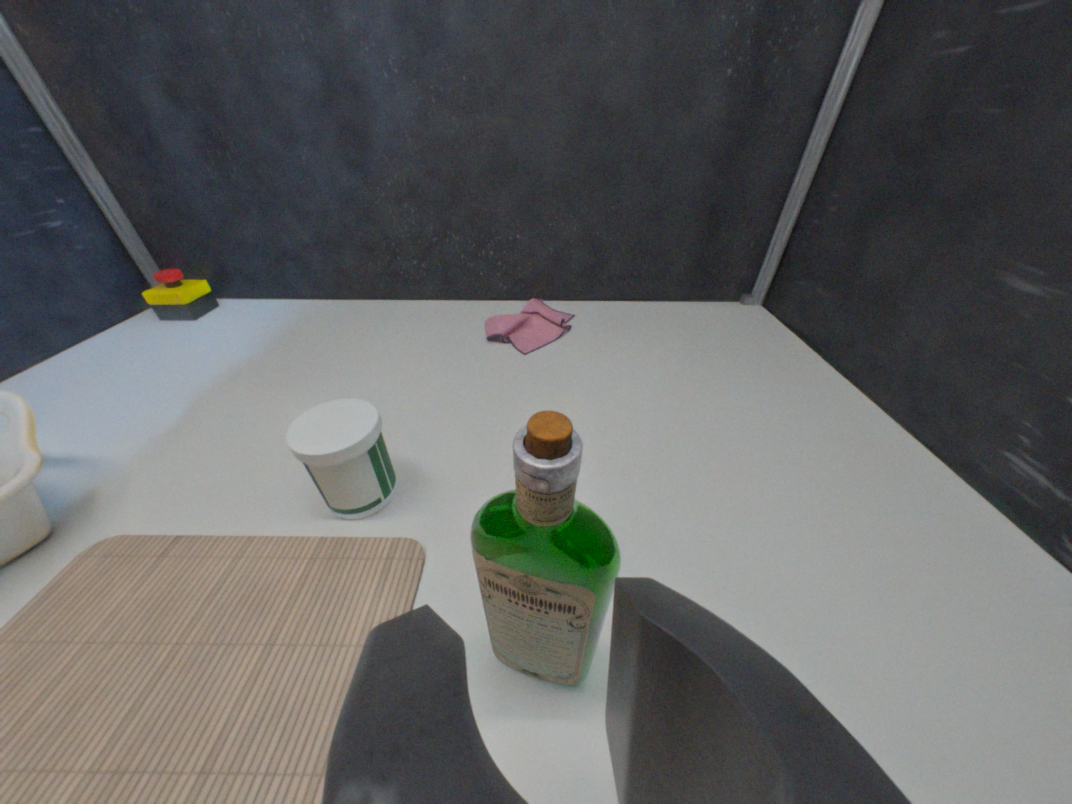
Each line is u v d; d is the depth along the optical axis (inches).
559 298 30.12
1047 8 13.27
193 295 26.84
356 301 29.92
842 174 21.99
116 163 24.85
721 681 2.99
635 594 4.38
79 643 10.47
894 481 15.34
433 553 12.80
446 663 3.19
